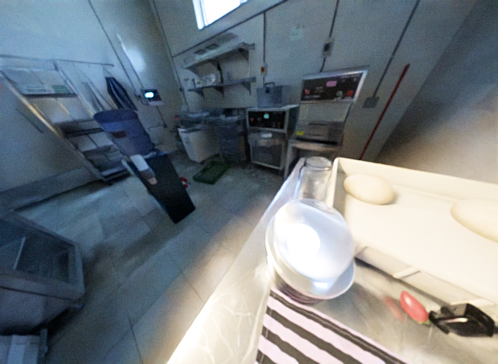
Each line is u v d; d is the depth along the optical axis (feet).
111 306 2.597
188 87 8.977
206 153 7.811
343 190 1.145
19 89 4.858
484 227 0.709
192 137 6.703
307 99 3.614
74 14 5.478
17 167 5.240
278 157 5.727
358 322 0.516
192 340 0.507
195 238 3.746
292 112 4.743
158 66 8.325
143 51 7.548
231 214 4.421
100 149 6.077
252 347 0.483
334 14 3.570
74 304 2.664
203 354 0.477
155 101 8.431
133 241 3.805
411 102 3.620
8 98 4.704
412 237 0.755
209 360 0.465
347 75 2.907
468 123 1.876
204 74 7.540
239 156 6.371
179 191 3.937
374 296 0.576
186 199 4.248
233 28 5.358
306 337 0.490
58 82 5.621
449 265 0.629
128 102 7.496
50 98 5.574
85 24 5.757
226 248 3.433
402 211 0.914
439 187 0.976
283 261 0.483
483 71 1.920
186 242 3.659
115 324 2.377
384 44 3.410
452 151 1.969
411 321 0.509
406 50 3.265
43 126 5.426
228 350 0.481
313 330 0.503
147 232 4.045
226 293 0.622
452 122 2.138
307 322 0.520
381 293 0.583
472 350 0.445
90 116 6.617
